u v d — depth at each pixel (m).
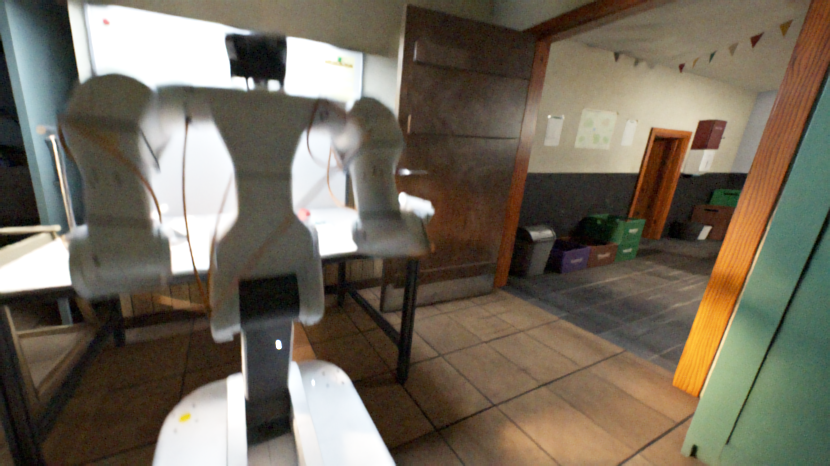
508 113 1.746
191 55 1.380
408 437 0.991
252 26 1.461
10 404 0.702
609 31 2.150
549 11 1.645
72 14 1.205
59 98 1.446
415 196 1.653
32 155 1.306
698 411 0.903
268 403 0.704
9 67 1.218
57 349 1.393
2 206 3.685
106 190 0.380
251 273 0.528
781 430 0.771
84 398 1.119
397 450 0.945
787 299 0.749
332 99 0.561
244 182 0.510
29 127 1.279
